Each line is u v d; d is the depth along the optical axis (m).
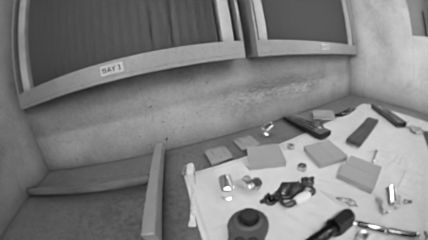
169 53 0.339
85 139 0.386
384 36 0.385
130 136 0.424
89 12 0.289
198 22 0.383
